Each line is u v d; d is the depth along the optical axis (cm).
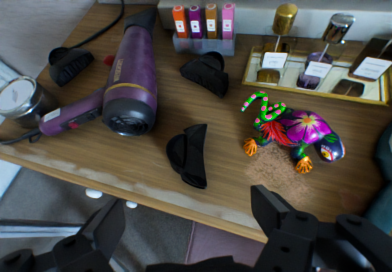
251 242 48.6
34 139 34.8
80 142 33.0
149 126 28.6
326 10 31.1
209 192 26.4
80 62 39.4
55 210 108.6
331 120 28.3
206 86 33.1
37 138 32.8
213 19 32.4
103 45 43.6
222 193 26.0
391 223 20.7
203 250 49.5
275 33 26.5
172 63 38.0
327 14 31.3
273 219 9.7
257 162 27.2
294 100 30.6
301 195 24.6
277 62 30.0
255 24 36.1
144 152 30.4
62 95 38.6
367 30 31.8
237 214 24.7
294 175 25.7
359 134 26.8
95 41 44.7
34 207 111.2
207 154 28.8
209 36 35.5
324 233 8.1
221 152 28.6
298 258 5.7
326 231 8.2
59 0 58.8
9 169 117.7
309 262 6.2
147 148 30.7
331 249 7.9
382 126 26.8
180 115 32.5
